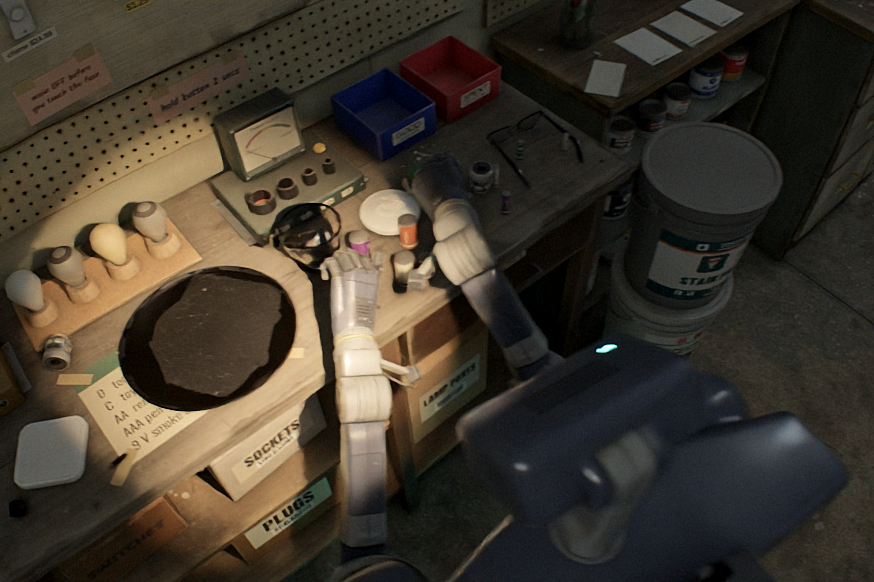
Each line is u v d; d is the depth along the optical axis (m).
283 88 1.387
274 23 1.284
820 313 2.224
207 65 1.249
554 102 1.638
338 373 1.001
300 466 1.431
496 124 1.474
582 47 1.630
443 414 1.821
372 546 0.975
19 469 1.019
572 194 1.335
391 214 1.282
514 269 1.351
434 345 1.331
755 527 0.649
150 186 1.347
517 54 1.636
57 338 1.133
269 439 1.345
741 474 0.682
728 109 2.163
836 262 2.349
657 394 0.523
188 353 1.149
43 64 1.037
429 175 1.057
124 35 1.097
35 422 1.083
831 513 1.819
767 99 2.061
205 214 1.350
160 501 1.251
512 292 0.984
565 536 0.630
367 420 0.973
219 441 1.050
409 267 1.176
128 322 1.189
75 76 1.085
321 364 1.125
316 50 1.382
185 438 1.055
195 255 1.275
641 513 0.664
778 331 2.190
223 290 1.228
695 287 1.717
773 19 1.865
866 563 1.723
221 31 1.206
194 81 1.251
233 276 1.247
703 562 0.632
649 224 1.645
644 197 1.629
